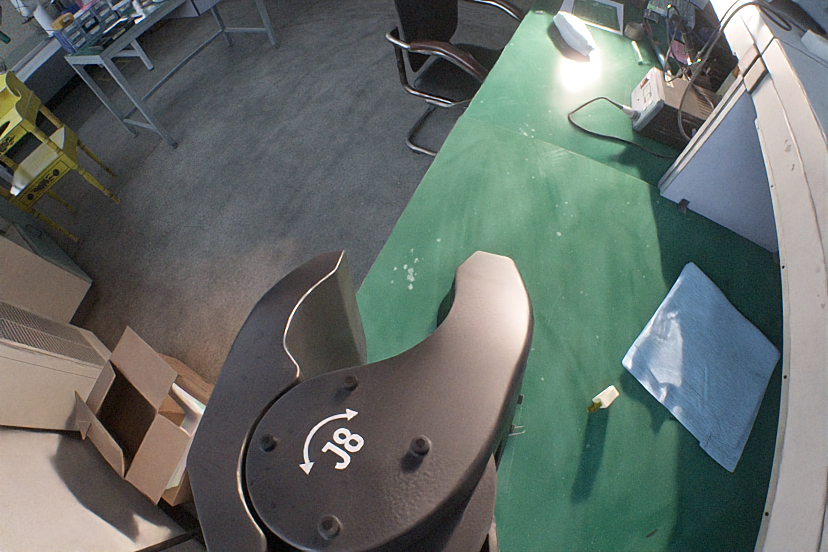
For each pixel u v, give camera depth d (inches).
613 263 19.04
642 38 30.99
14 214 49.54
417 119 68.65
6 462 22.40
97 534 24.34
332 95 73.91
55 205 68.33
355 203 60.30
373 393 2.87
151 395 30.67
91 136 79.62
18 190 44.21
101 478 33.40
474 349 3.23
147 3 51.83
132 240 60.52
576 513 13.81
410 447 2.44
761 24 10.55
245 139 69.75
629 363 16.41
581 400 16.07
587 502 13.98
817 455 4.69
